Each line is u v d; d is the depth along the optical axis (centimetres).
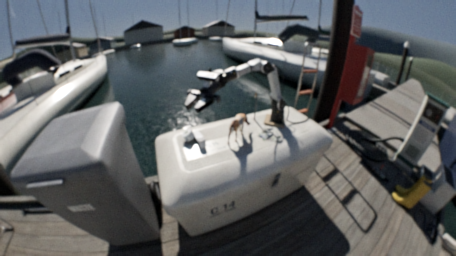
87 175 32.0
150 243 77.8
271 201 99.6
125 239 65.6
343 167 130.0
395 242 46.9
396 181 95.0
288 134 85.6
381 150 136.2
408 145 98.1
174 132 89.9
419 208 55.7
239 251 76.4
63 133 41.4
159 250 74.4
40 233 52.2
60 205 34.5
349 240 66.6
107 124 49.6
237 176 64.9
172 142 81.0
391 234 54.3
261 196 84.1
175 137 84.8
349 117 209.5
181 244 80.0
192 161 68.8
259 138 83.2
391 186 92.6
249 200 79.8
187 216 63.4
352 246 61.8
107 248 66.9
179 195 56.2
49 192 28.3
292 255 70.1
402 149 106.2
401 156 107.2
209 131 89.7
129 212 51.5
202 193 58.7
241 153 73.3
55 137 38.8
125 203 48.5
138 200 63.9
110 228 53.7
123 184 50.6
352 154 144.6
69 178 29.7
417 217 50.9
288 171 75.9
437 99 57.6
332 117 182.7
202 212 66.3
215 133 87.9
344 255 58.5
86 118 51.5
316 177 124.7
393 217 65.4
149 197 90.7
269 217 96.9
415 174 89.3
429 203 48.8
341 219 83.3
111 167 41.0
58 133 41.2
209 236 86.3
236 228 91.3
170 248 76.7
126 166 60.8
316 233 79.3
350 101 142.3
